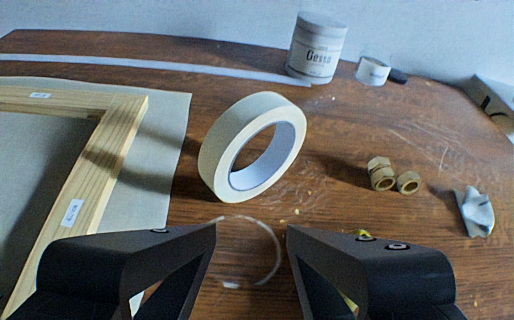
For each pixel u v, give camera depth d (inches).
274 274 10.05
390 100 21.22
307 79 20.48
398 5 23.17
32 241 9.22
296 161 14.54
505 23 23.28
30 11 22.61
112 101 14.71
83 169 11.15
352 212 12.65
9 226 9.41
